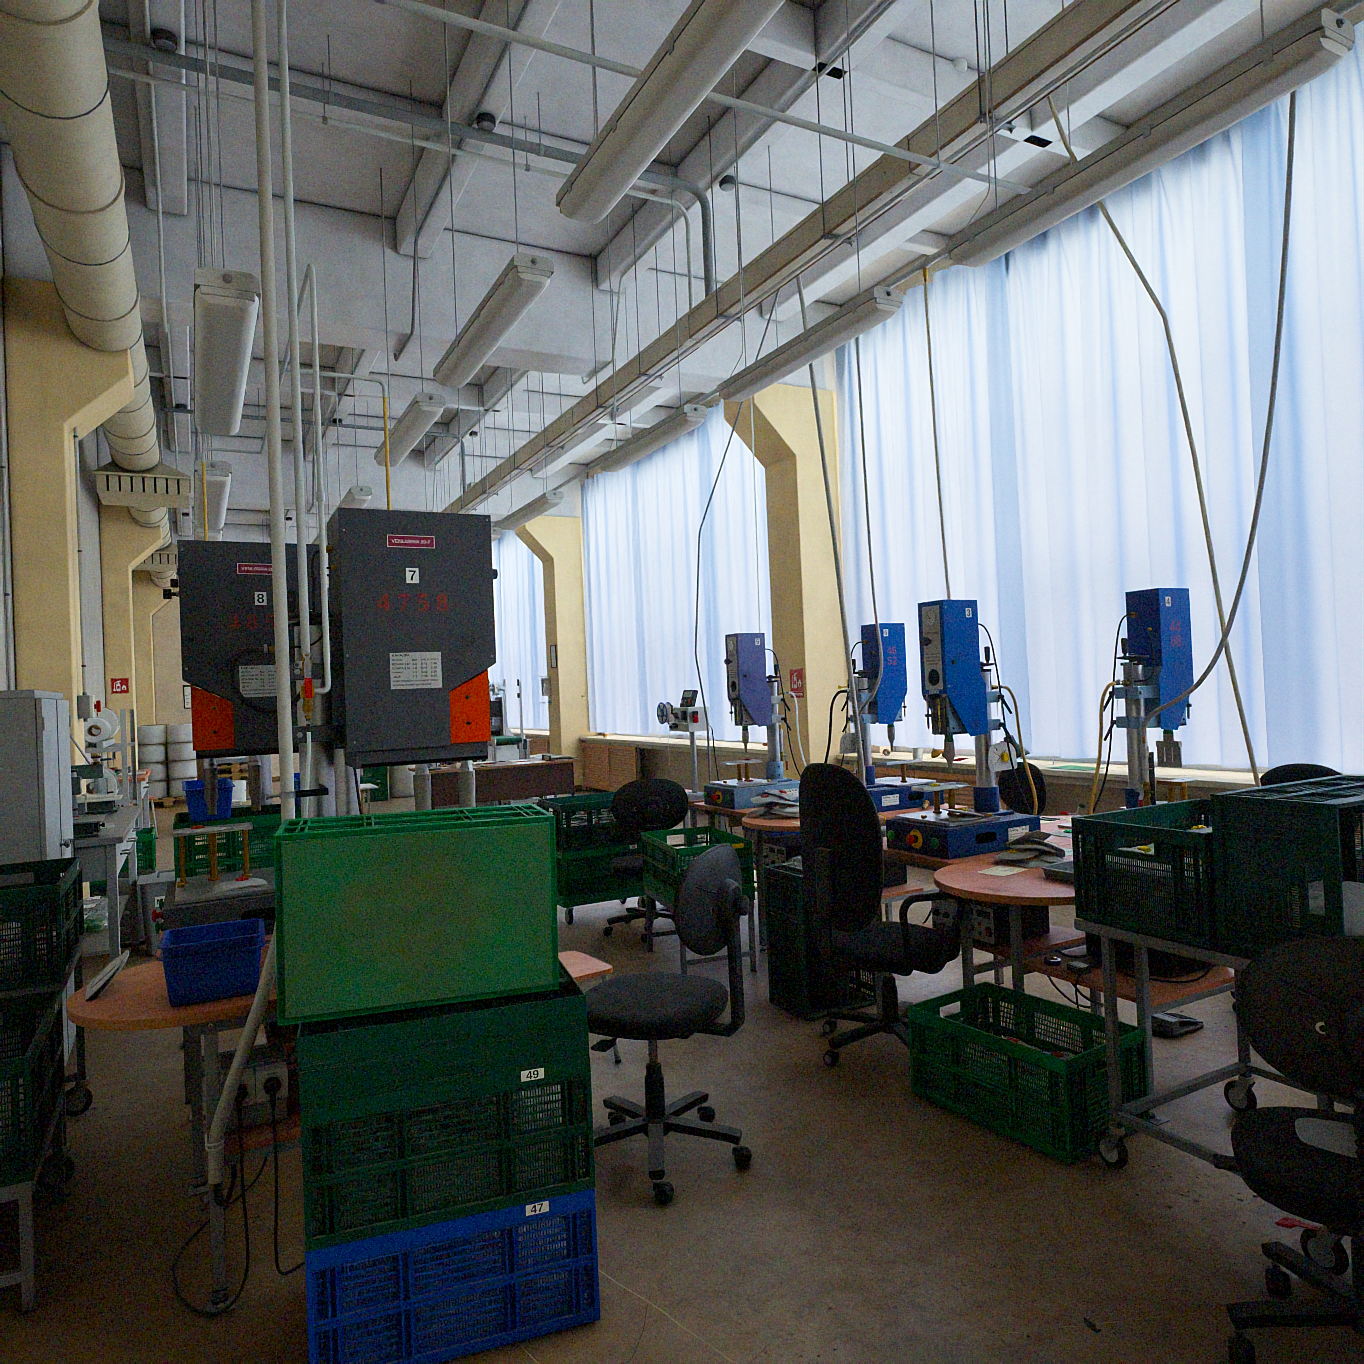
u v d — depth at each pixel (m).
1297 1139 1.901
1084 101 5.020
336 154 5.630
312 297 2.374
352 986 1.983
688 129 5.531
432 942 2.039
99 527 10.612
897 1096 3.108
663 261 7.221
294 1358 1.984
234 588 2.930
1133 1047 2.812
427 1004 2.045
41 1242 2.463
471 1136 2.007
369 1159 1.953
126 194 5.654
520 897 2.105
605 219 6.541
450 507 11.077
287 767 2.304
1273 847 2.208
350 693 2.489
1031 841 3.303
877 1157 2.716
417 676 2.572
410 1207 1.936
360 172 5.832
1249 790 2.369
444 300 6.549
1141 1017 2.884
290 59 4.785
